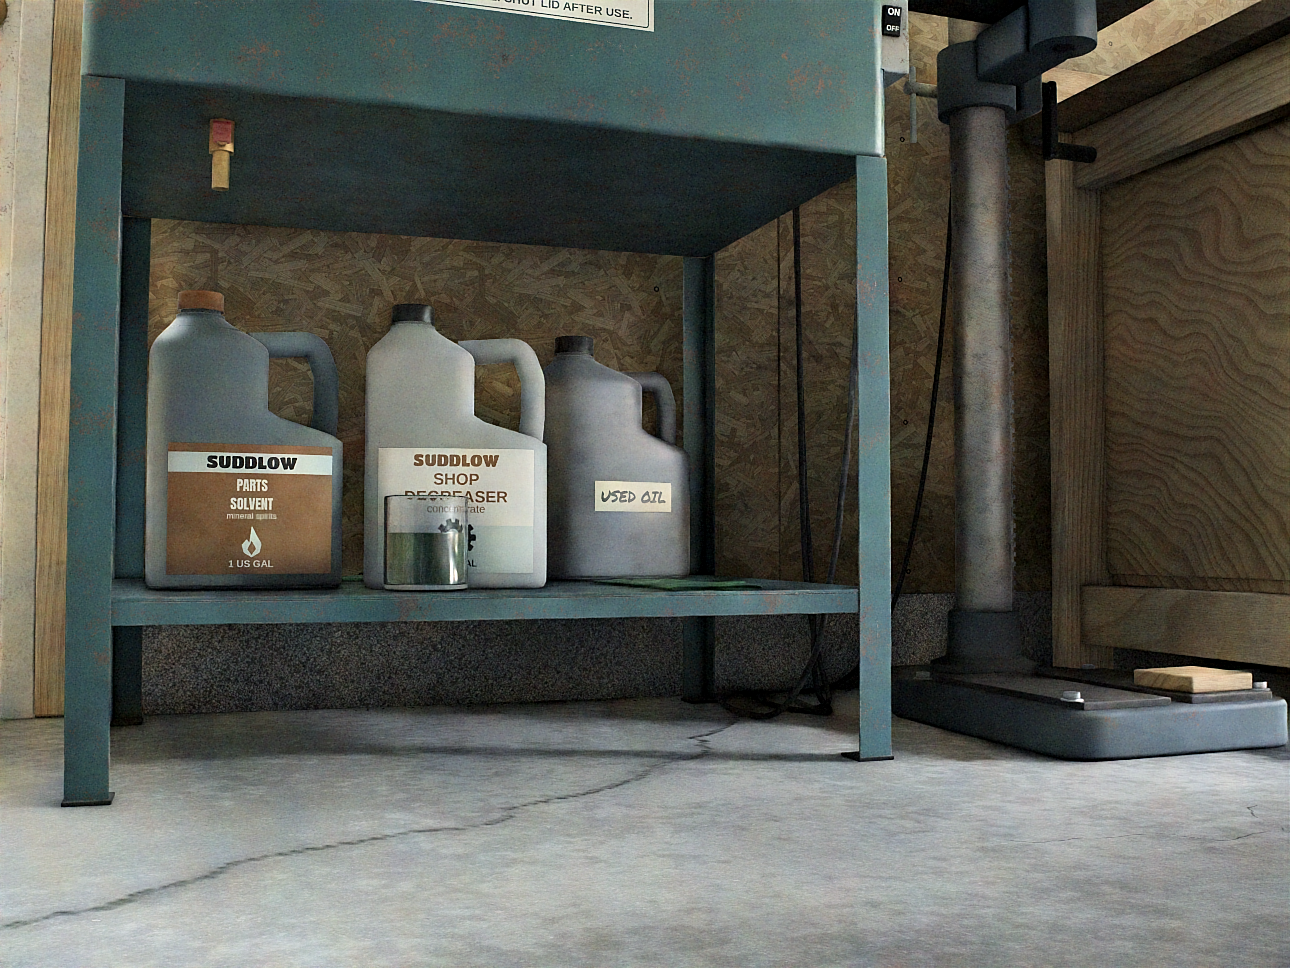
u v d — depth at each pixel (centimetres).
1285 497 164.6
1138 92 180.8
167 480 119.4
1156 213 188.5
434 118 120.2
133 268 156.4
